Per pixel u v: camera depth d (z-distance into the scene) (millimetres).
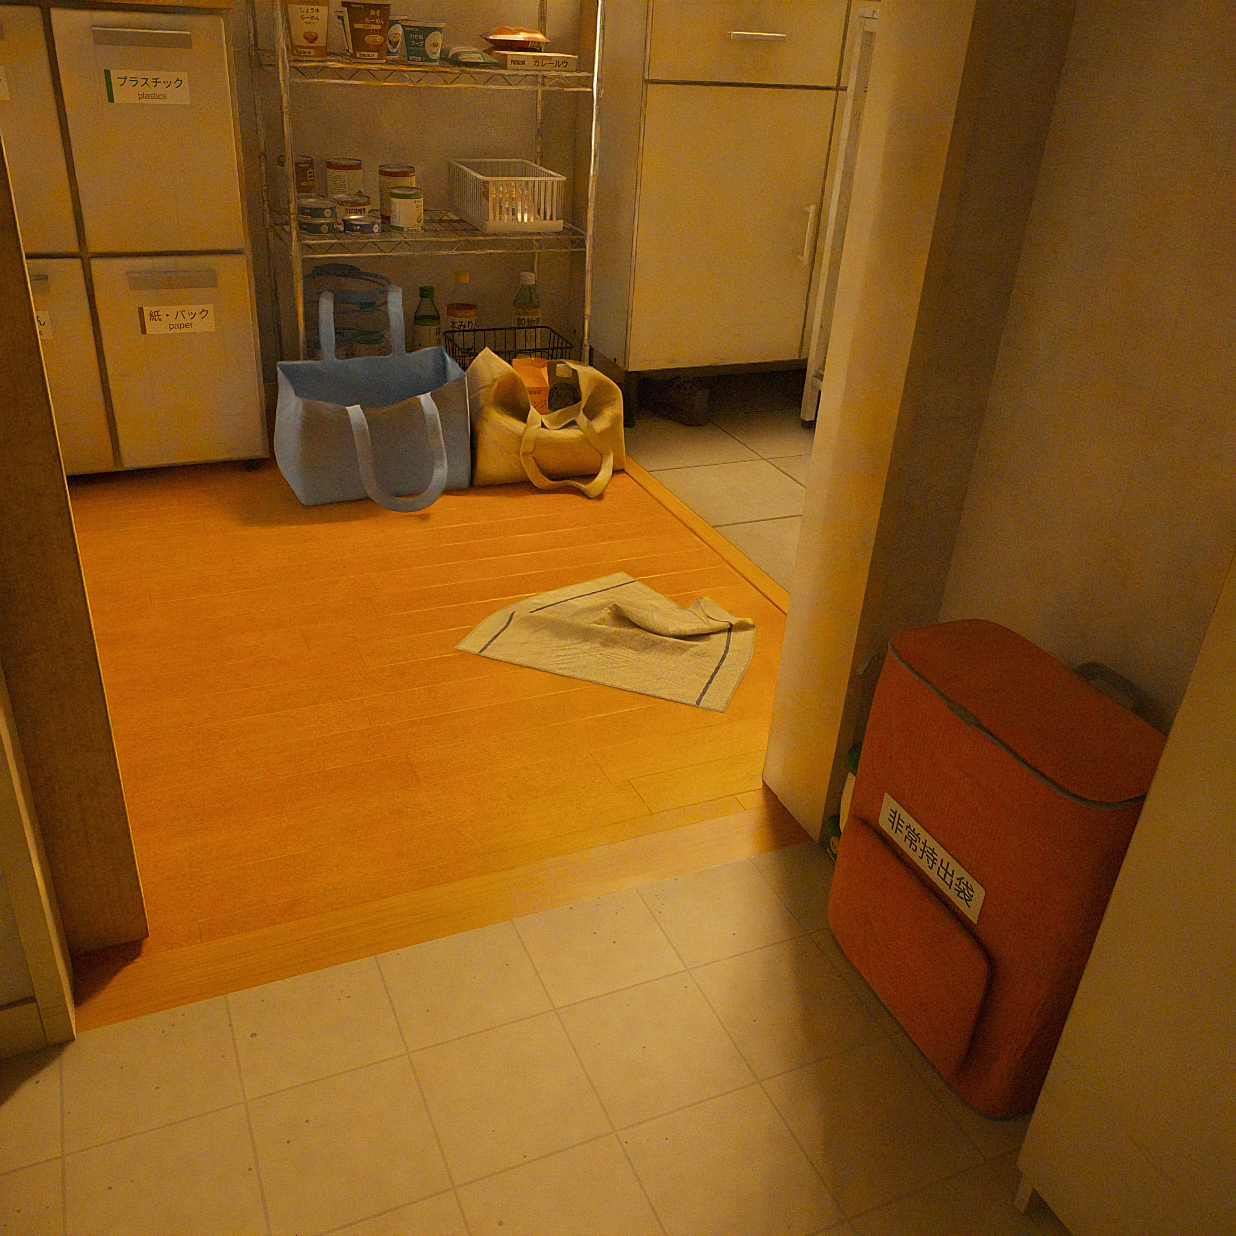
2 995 1044
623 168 2450
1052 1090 905
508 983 1186
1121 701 1090
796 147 2499
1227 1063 745
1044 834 932
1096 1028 850
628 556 2096
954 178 1041
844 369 1219
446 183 2601
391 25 2236
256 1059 1085
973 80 1002
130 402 2145
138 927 1183
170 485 2247
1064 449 1109
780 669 1437
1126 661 1077
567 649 1785
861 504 1224
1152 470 1018
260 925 1236
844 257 1190
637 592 1970
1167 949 777
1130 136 988
